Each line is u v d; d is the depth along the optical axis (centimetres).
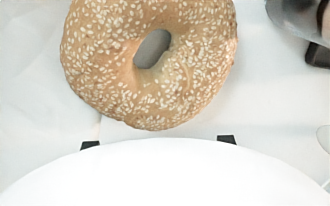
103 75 20.7
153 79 22.9
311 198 7.4
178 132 26.8
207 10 21.5
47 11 21.2
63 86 22.8
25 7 20.7
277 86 28.7
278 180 7.5
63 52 20.7
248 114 28.5
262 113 29.0
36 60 21.8
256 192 6.9
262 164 7.9
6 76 21.5
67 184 7.2
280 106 29.4
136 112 22.5
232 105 27.7
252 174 7.4
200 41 22.2
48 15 21.3
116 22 19.7
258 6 25.9
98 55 20.2
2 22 20.5
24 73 21.8
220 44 22.4
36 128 23.1
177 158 7.5
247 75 27.4
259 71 27.6
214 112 27.4
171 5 20.8
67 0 21.4
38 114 22.8
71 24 20.1
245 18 25.8
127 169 7.2
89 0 19.7
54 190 7.1
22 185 7.9
